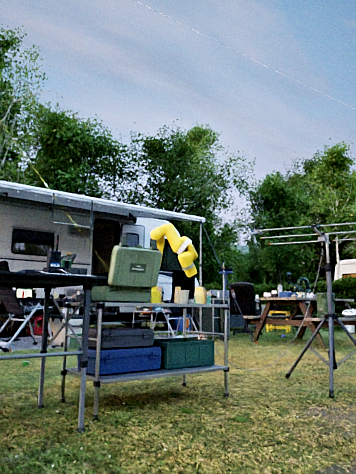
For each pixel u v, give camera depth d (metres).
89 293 1.997
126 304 2.263
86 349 1.952
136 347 2.467
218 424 2.045
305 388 2.935
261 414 2.256
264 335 8.344
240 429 1.970
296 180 42.107
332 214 11.780
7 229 7.736
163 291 9.678
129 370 2.356
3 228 7.695
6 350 5.030
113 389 2.856
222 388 2.958
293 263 25.160
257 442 1.779
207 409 2.327
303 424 2.073
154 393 2.693
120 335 2.356
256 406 2.421
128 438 1.824
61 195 5.825
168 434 1.887
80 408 1.903
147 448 1.676
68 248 8.420
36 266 7.979
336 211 11.353
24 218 7.954
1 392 2.734
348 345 6.359
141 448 1.698
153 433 1.899
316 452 1.663
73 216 8.575
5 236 7.698
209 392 2.797
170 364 2.512
